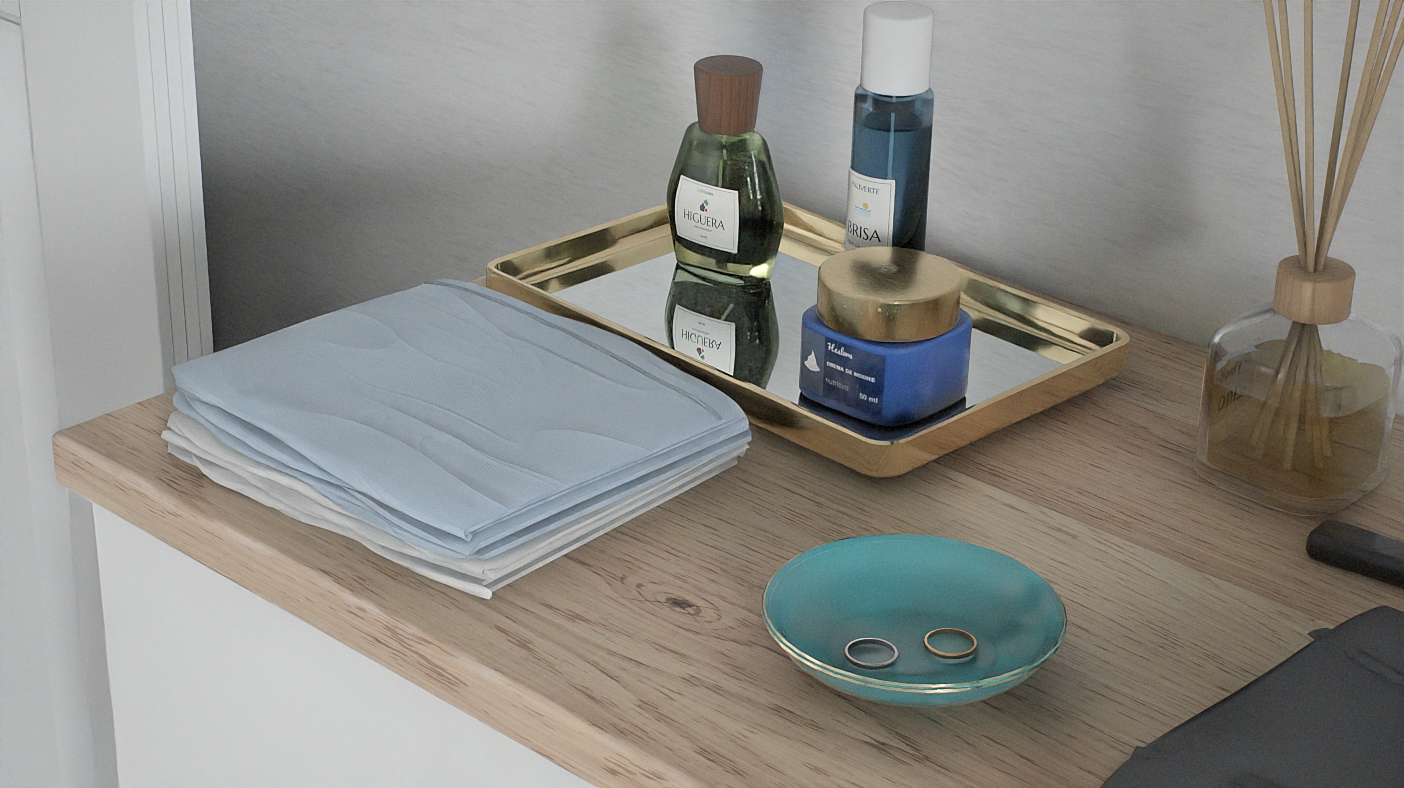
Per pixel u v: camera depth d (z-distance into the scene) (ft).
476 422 3.297
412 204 5.157
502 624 3.041
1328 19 3.574
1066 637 3.041
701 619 3.062
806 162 4.359
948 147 4.129
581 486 3.183
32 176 4.966
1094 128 3.914
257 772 3.455
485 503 3.098
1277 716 2.731
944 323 3.453
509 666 2.954
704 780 2.748
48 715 5.578
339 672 3.234
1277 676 2.818
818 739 2.826
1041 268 4.071
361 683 3.206
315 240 5.429
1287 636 3.055
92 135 4.720
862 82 3.640
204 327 4.849
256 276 5.626
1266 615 3.100
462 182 5.024
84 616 5.315
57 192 4.869
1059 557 3.223
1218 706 2.764
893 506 3.341
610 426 3.299
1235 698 2.780
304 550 3.198
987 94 4.039
